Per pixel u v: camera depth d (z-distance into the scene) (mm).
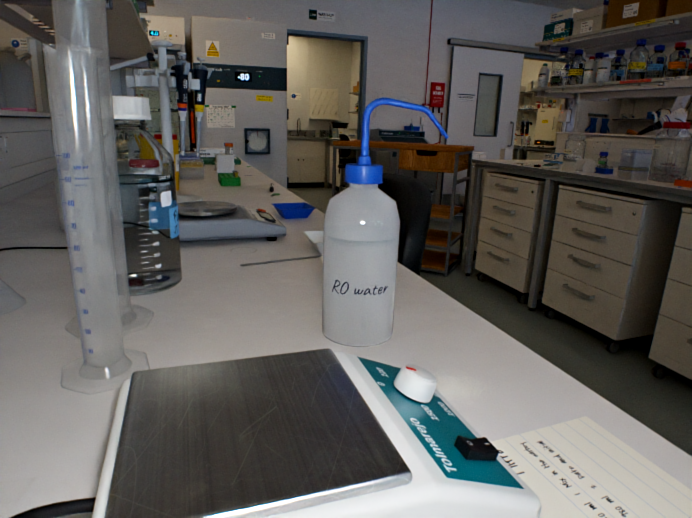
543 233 2805
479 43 5535
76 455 281
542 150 7229
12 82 1929
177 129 4739
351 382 261
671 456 295
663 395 2011
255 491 180
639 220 2175
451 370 400
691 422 1816
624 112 6517
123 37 1816
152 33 3859
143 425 217
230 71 3993
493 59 5664
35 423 309
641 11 2505
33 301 519
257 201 1241
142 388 247
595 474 278
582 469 282
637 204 2179
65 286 570
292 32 4897
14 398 336
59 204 837
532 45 5852
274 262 698
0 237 795
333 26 5024
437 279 3522
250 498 176
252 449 204
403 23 5256
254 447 205
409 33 5310
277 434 214
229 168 1958
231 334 456
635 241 2202
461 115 5734
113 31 1694
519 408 347
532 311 2946
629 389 2057
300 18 4894
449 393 364
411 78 5466
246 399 241
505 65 5738
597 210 2406
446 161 3381
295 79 8407
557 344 2491
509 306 3020
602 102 6445
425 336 465
